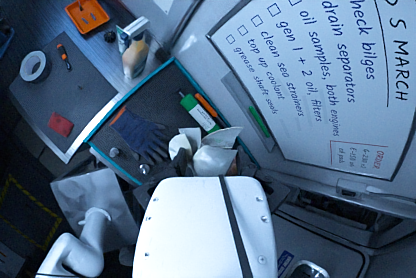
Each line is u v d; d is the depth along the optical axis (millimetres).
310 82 234
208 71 437
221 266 53
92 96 405
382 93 126
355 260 537
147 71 509
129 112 414
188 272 50
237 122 586
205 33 309
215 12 239
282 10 157
